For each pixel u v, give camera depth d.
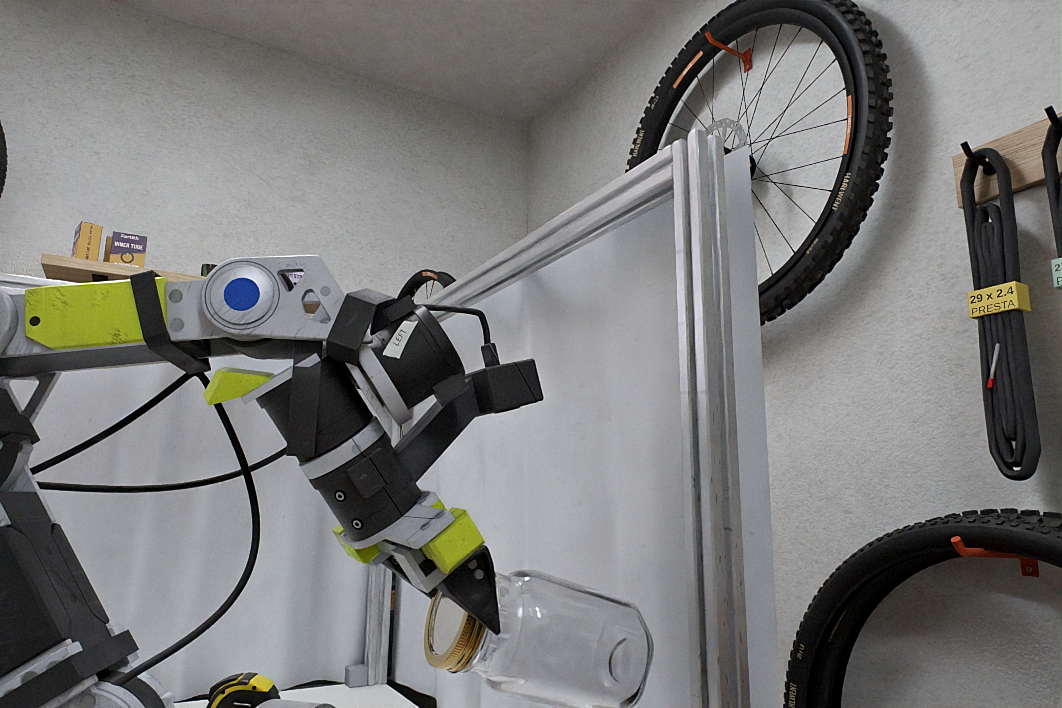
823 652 1.179
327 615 1.153
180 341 0.431
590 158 2.188
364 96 2.291
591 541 0.735
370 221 2.226
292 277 1.913
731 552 0.509
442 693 0.959
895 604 1.185
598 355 0.761
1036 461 0.968
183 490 1.070
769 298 1.365
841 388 1.321
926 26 1.252
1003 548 0.940
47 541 0.425
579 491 0.759
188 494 1.068
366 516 0.442
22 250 1.763
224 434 1.099
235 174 2.048
